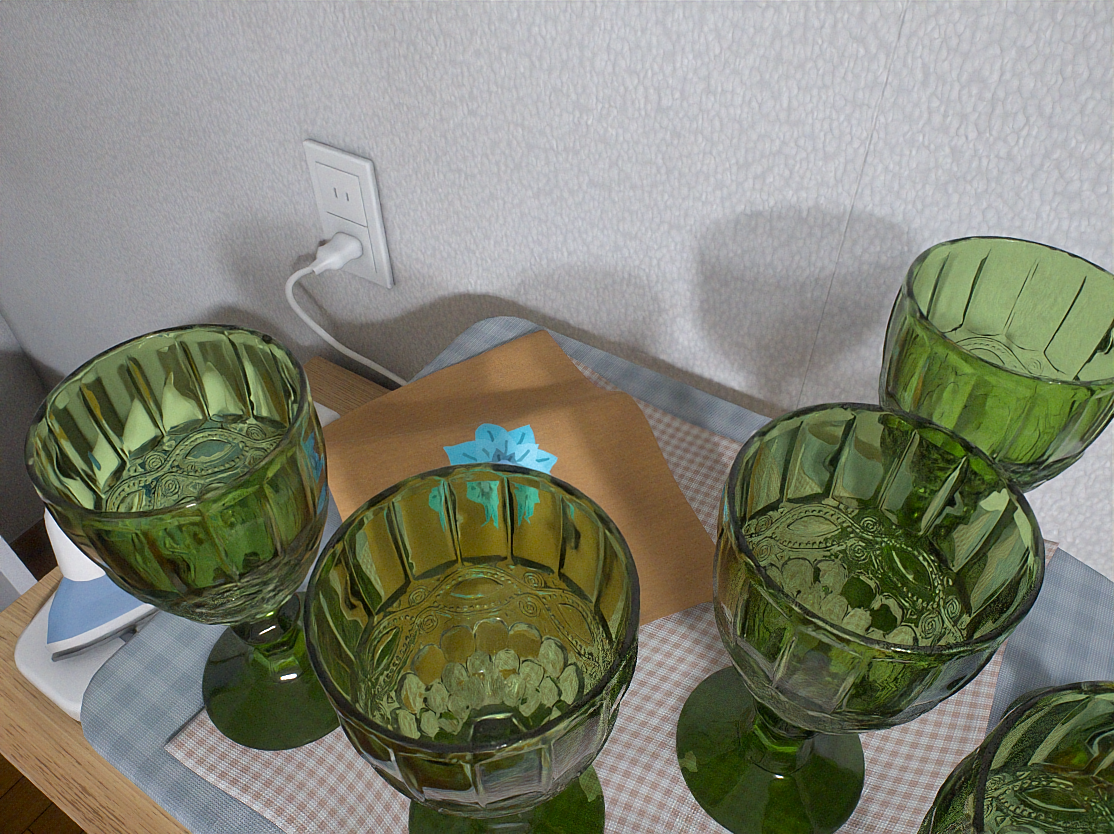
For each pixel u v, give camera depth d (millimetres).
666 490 452
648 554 426
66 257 1084
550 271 613
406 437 437
